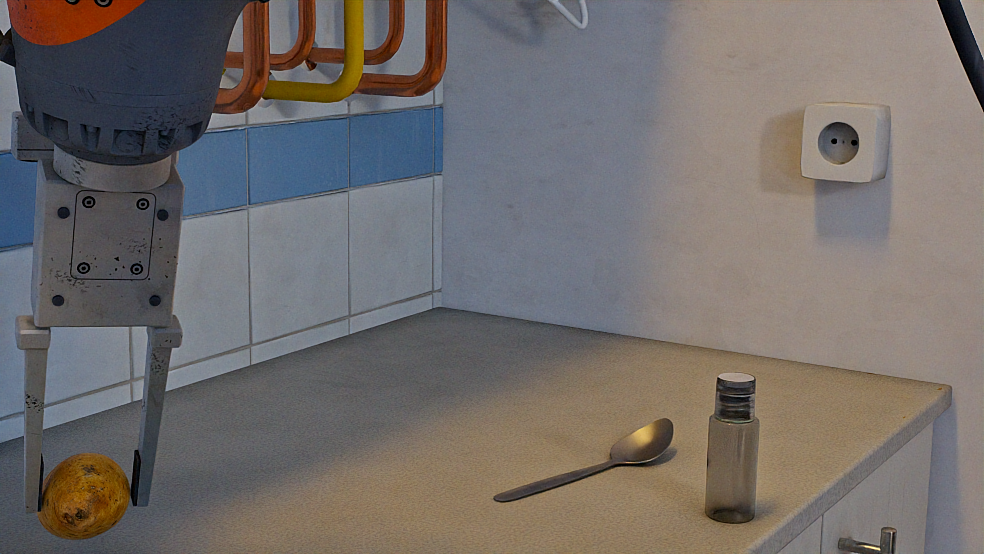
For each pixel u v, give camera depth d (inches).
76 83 27.82
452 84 63.38
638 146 59.09
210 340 52.79
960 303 53.20
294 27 54.70
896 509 50.76
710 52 56.79
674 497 41.28
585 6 57.10
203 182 51.52
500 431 47.11
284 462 43.76
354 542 37.60
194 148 50.95
